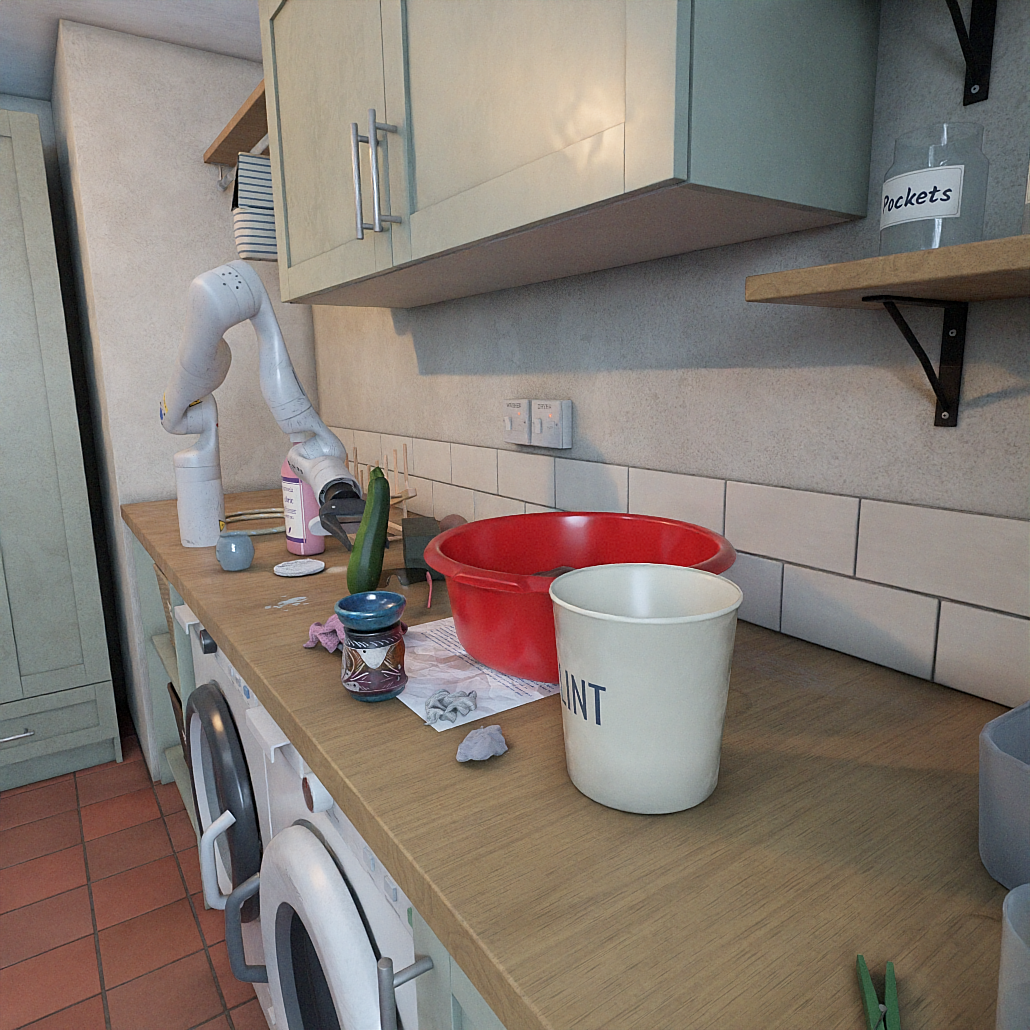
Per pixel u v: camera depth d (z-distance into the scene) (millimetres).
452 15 918
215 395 2216
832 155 761
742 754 664
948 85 728
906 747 671
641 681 544
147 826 2046
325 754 679
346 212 1271
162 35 1971
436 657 905
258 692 878
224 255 2173
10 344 2058
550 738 700
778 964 428
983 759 492
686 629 535
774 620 971
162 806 2142
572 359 1274
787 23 694
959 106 722
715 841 542
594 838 548
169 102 2036
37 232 2050
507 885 499
